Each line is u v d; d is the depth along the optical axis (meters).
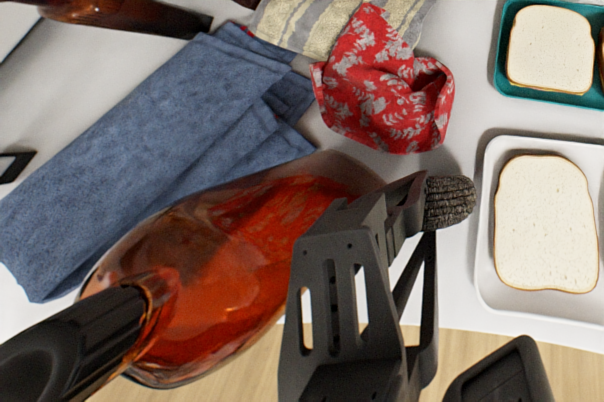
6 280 0.315
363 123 0.343
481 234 0.306
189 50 0.352
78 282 0.283
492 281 0.301
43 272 0.278
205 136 0.316
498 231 0.304
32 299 0.272
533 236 0.303
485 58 0.376
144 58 0.375
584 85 0.338
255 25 0.364
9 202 0.302
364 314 0.299
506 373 0.151
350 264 0.172
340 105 0.349
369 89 0.343
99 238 0.287
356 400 0.161
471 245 0.314
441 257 0.311
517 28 0.360
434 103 0.344
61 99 0.361
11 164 0.336
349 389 0.165
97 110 0.357
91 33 0.384
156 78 0.339
